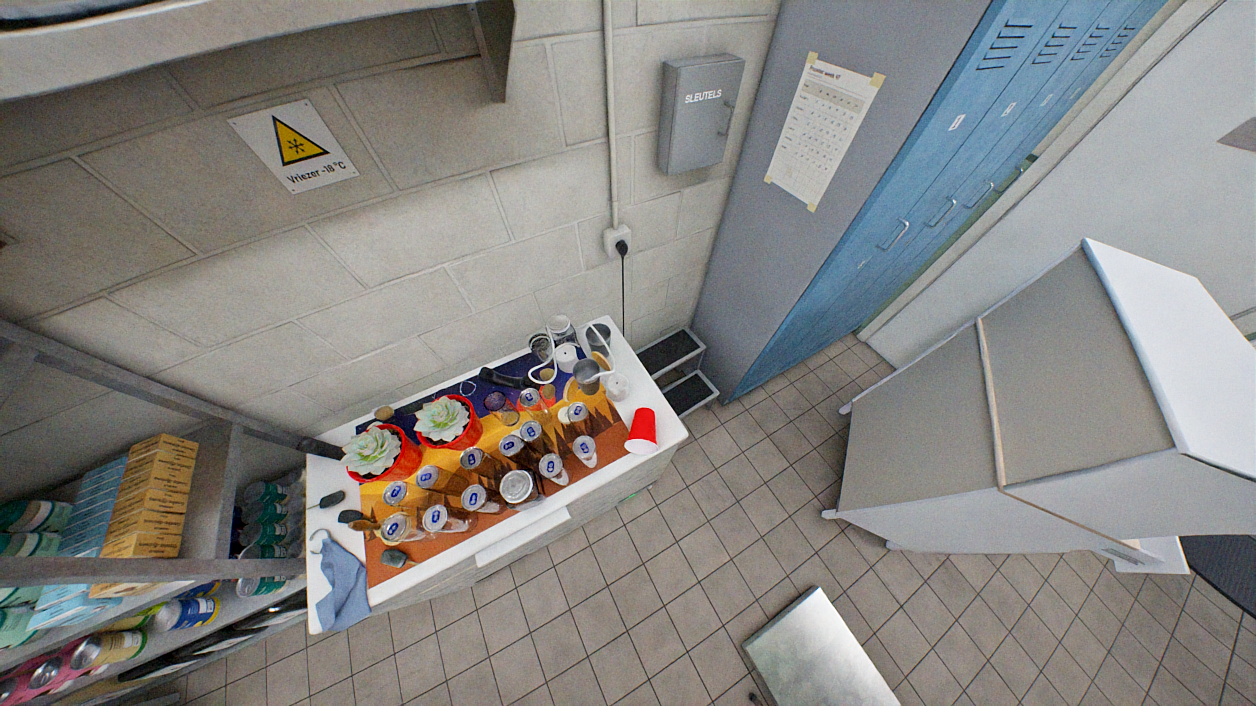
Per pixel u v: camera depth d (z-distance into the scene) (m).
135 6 0.266
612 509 1.541
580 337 1.077
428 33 0.464
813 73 0.677
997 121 0.679
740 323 1.350
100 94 0.337
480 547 0.730
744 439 1.729
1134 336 0.545
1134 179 0.850
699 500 1.557
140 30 0.209
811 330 1.374
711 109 0.732
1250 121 0.640
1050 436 0.657
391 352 0.917
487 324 1.024
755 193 0.984
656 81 0.690
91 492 0.592
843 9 0.570
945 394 1.058
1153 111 0.761
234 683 1.128
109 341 0.533
